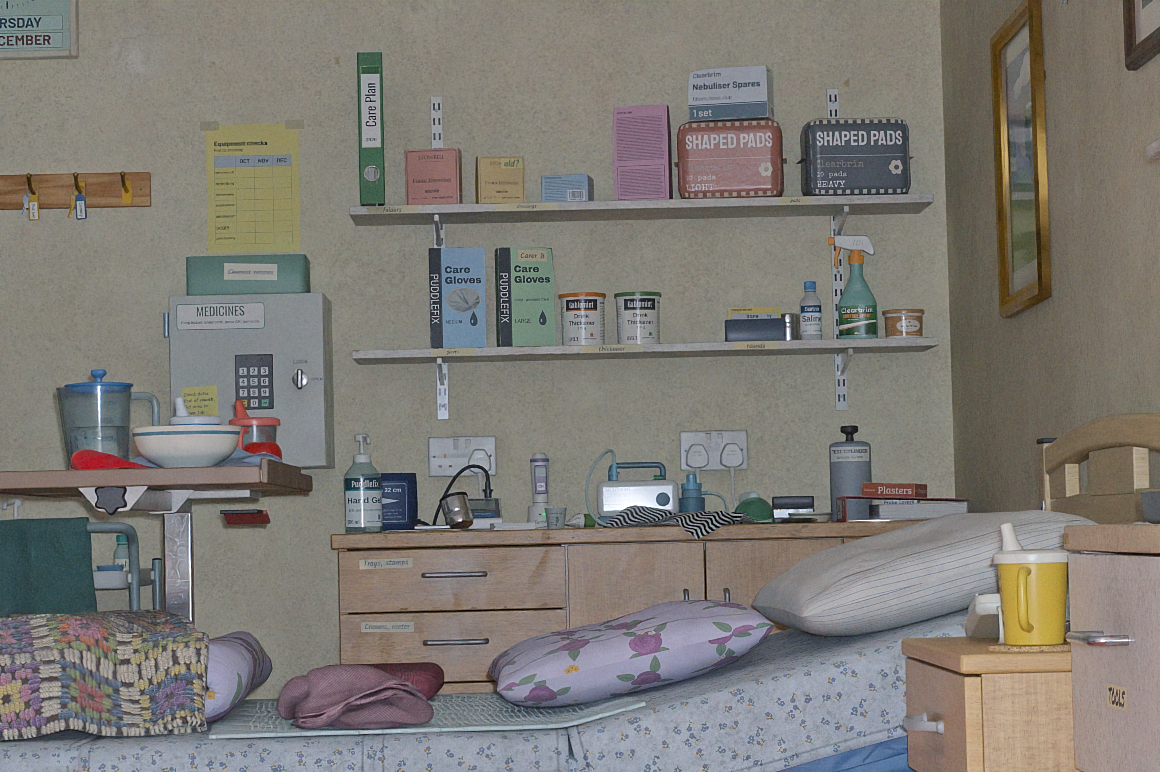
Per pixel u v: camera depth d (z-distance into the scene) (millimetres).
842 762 3461
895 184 5924
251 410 5804
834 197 5874
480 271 5914
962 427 5951
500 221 6050
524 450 6068
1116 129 4351
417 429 6067
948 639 3264
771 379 6085
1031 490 5155
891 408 6085
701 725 3458
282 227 6085
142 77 6100
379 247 6087
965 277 5865
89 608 5512
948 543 3636
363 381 6071
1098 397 4534
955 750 2956
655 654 3680
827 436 6080
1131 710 2554
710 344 5853
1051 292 4907
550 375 6078
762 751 3453
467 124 6105
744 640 3685
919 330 5904
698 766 3451
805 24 6128
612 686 3699
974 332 5764
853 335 5917
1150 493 2567
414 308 6081
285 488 4318
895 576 3591
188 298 5815
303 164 6095
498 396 6074
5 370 6060
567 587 5589
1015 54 5172
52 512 6045
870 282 6099
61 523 5522
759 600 4145
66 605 5509
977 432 5755
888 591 3579
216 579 6043
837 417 6082
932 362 6092
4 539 5511
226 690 3664
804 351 5958
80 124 6092
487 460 6010
